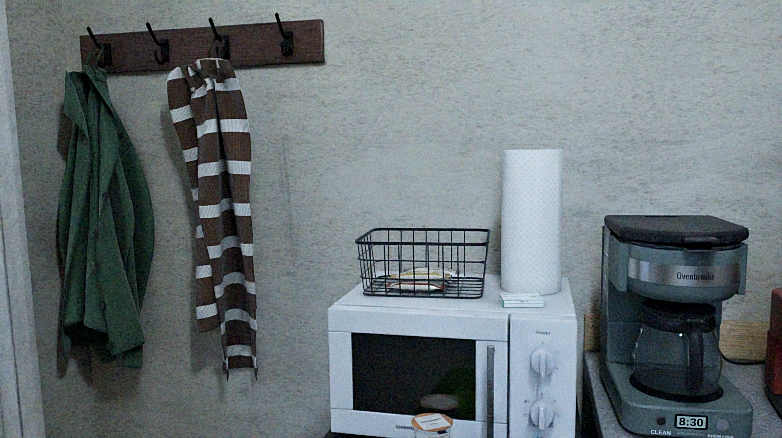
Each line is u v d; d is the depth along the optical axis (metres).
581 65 1.336
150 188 1.630
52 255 1.602
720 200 1.304
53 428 1.614
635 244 1.004
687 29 1.278
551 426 1.035
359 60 1.452
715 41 1.268
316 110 1.493
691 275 0.936
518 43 1.361
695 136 1.300
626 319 1.138
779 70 1.247
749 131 1.274
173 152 1.600
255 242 1.576
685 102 1.296
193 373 1.671
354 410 1.120
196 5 1.532
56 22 1.606
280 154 1.529
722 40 1.265
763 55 1.251
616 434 0.993
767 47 1.247
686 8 1.273
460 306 1.098
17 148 1.471
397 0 1.413
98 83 1.509
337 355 1.113
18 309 1.487
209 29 1.513
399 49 1.426
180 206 1.615
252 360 1.614
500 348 1.039
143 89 1.597
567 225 1.386
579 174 1.366
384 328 1.085
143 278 1.653
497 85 1.383
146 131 1.611
